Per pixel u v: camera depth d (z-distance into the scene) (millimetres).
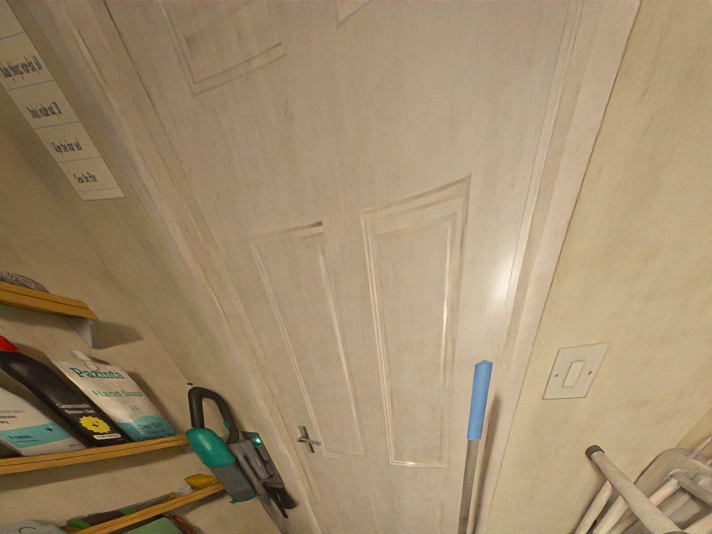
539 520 700
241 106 495
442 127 419
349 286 568
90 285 700
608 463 431
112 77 515
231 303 669
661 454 481
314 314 634
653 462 521
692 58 319
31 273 641
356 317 599
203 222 607
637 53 325
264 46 460
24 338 637
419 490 869
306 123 471
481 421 371
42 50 527
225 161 541
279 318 678
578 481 592
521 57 377
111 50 510
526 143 400
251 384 759
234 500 906
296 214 537
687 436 475
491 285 484
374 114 437
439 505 893
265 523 1247
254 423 880
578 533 485
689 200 353
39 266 648
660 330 413
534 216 384
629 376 452
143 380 784
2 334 619
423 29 393
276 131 491
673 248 372
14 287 568
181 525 922
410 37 399
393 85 419
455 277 502
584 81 330
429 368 608
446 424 687
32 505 669
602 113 335
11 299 566
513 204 428
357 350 643
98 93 514
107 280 721
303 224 541
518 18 368
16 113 599
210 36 478
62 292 670
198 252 609
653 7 315
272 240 584
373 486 944
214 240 627
